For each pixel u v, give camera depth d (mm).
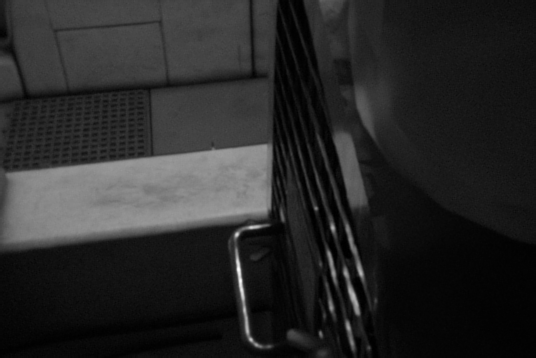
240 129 1612
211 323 1016
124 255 909
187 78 1731
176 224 897
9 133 1608
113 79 1704
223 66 1726
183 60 1699
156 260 923
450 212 236
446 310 225
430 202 238
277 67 433
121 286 942
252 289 985
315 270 358
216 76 1740
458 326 224
